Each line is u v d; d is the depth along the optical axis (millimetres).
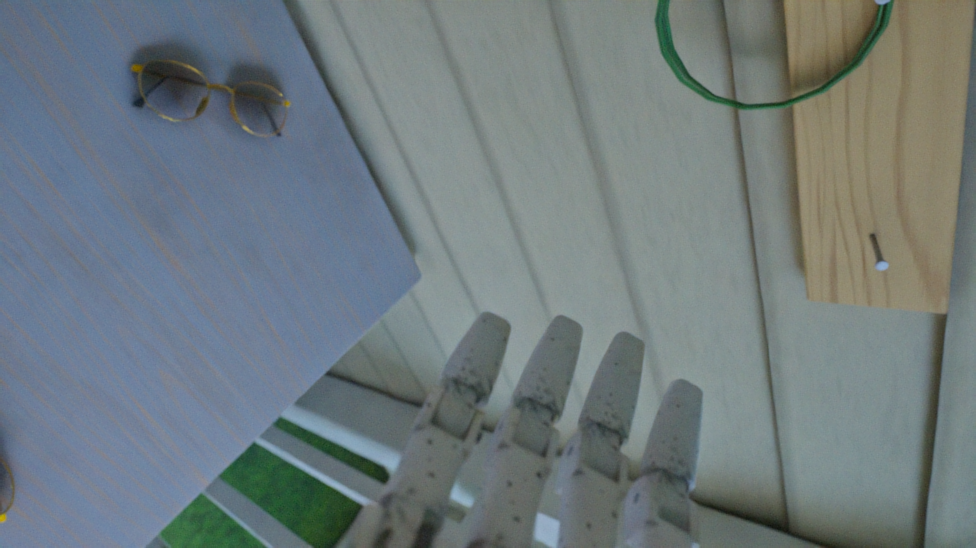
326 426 1102
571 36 393
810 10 286
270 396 536
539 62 432
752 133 361
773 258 409
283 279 538
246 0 490
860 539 552
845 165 323
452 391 133
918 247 327
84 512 424
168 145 451
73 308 410
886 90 288
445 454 119
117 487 441
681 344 524
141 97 428
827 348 434
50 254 397
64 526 415
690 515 136
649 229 462
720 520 637
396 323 854
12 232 380
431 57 493
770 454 559
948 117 280
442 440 121
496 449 130
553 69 430
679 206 435
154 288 451
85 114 407
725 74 360
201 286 480
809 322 428
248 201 506
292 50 527
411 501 106
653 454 145
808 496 550
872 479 496
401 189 639
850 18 278
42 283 395
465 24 442
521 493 119
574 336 154
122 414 440
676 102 386
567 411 732
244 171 501
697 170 410
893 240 333
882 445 467
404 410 1002
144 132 437
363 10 496
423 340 847
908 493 486
